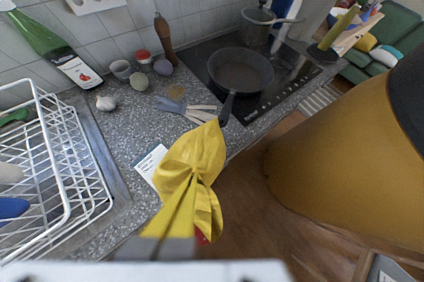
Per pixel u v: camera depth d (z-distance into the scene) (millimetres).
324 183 608
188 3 442
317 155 631
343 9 914
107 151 334
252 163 1287
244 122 401
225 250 982
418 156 326
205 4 478
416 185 338
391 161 376
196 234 999
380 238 525
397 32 1451
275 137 1431
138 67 475
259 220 1084
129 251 58
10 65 301
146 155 334
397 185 369
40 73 346
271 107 435
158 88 440
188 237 66
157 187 225
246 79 475
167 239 65
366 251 693
